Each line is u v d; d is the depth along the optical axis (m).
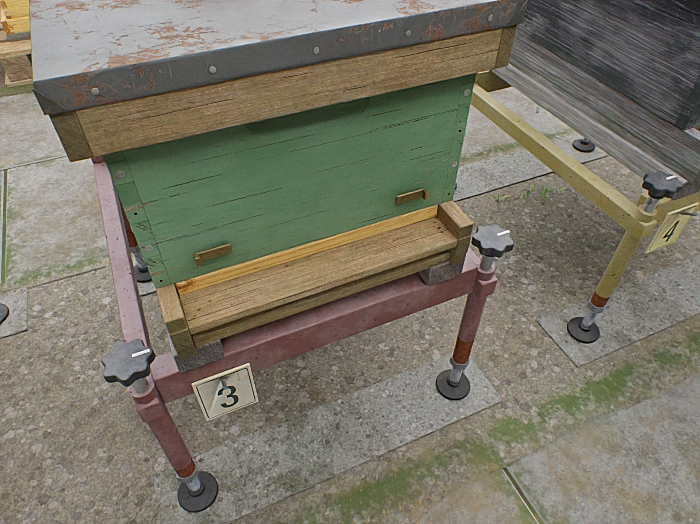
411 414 1.015
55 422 1.006
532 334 1.157
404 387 1.057
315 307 0.739
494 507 0.897
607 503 0.903
